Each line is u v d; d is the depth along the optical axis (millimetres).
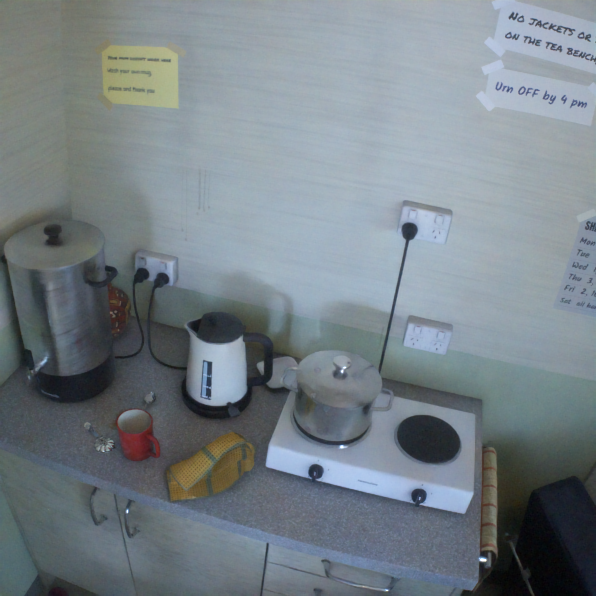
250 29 1180
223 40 1207
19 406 1314
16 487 1394
